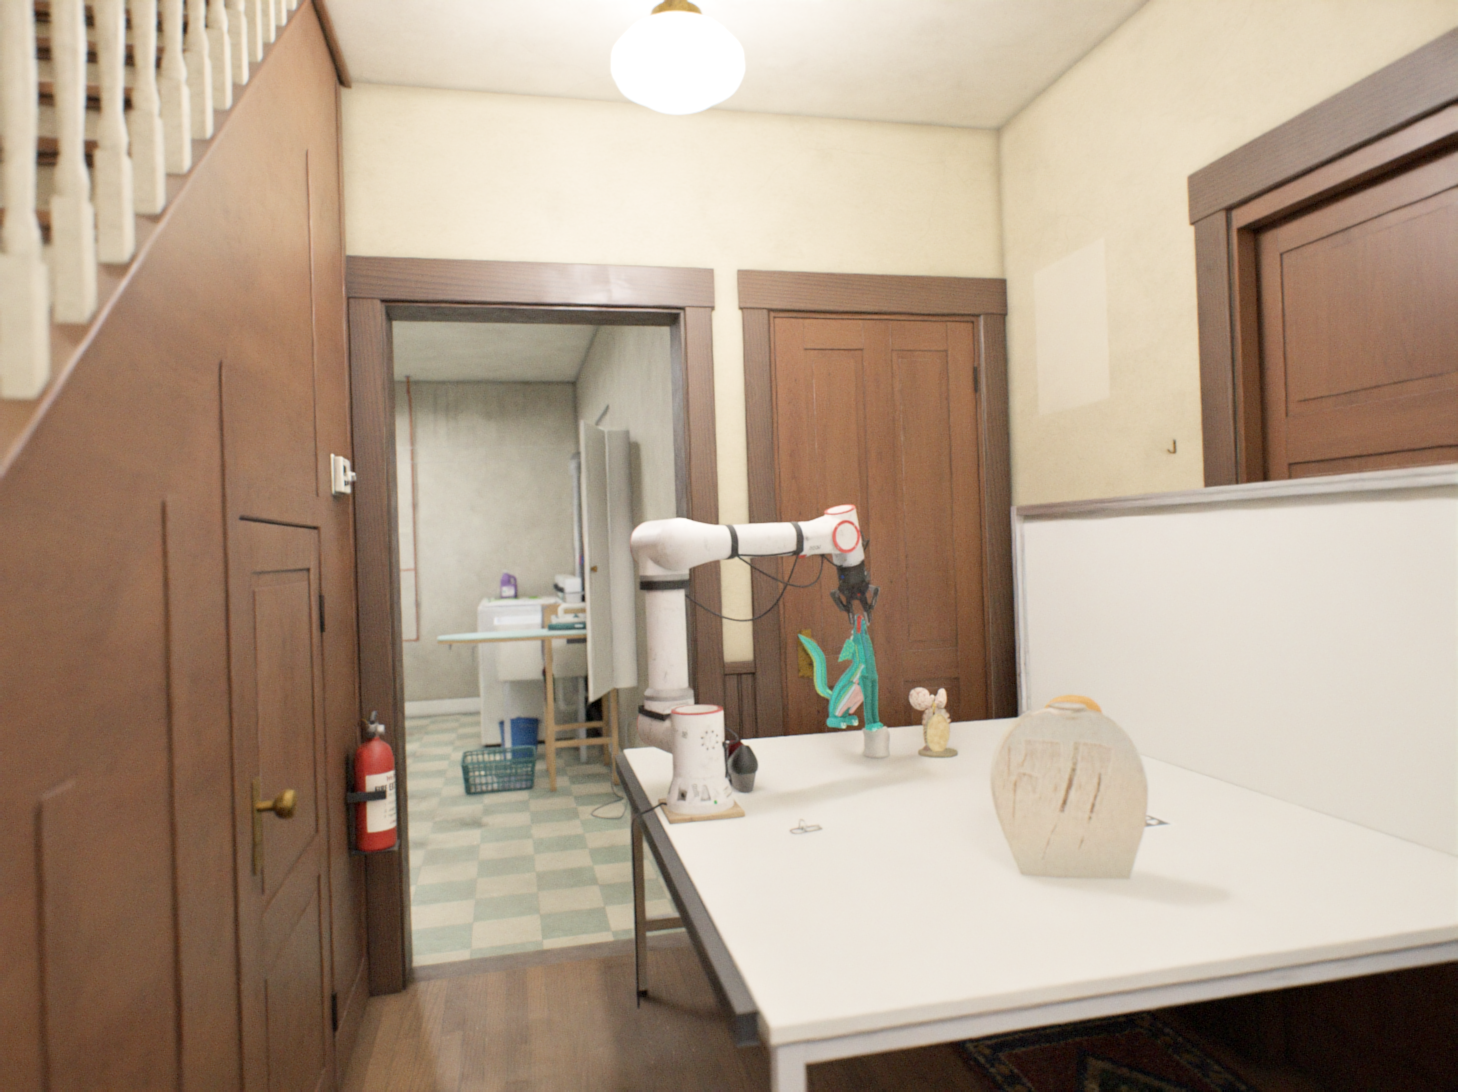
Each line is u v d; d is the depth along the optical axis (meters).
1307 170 2.037
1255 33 2.181
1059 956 1.305
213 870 1.397
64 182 1.019
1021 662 2.997
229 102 1.613
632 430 4.599
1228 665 2.158
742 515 3.067
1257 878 1.570
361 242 2.810
